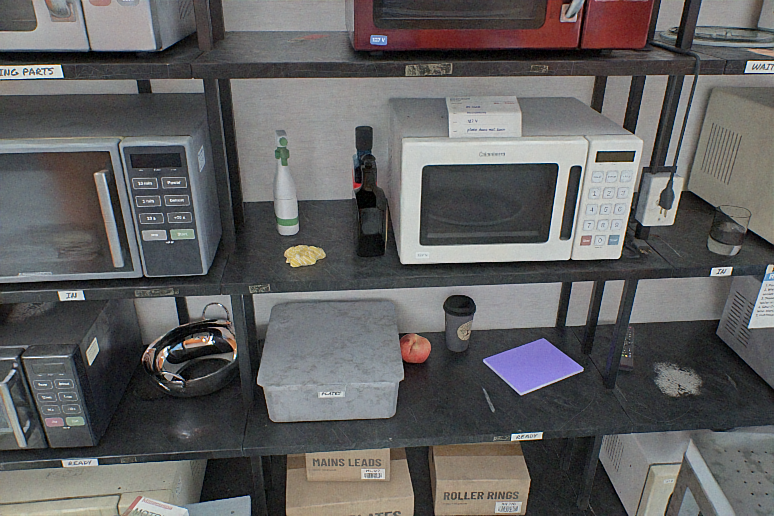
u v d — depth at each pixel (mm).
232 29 1478
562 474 1998
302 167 1652
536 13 1071
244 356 1500
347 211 1592
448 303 1754
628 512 1836
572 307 1944
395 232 1394
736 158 1515
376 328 1673
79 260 1200
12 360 1300
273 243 1415
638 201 1400
